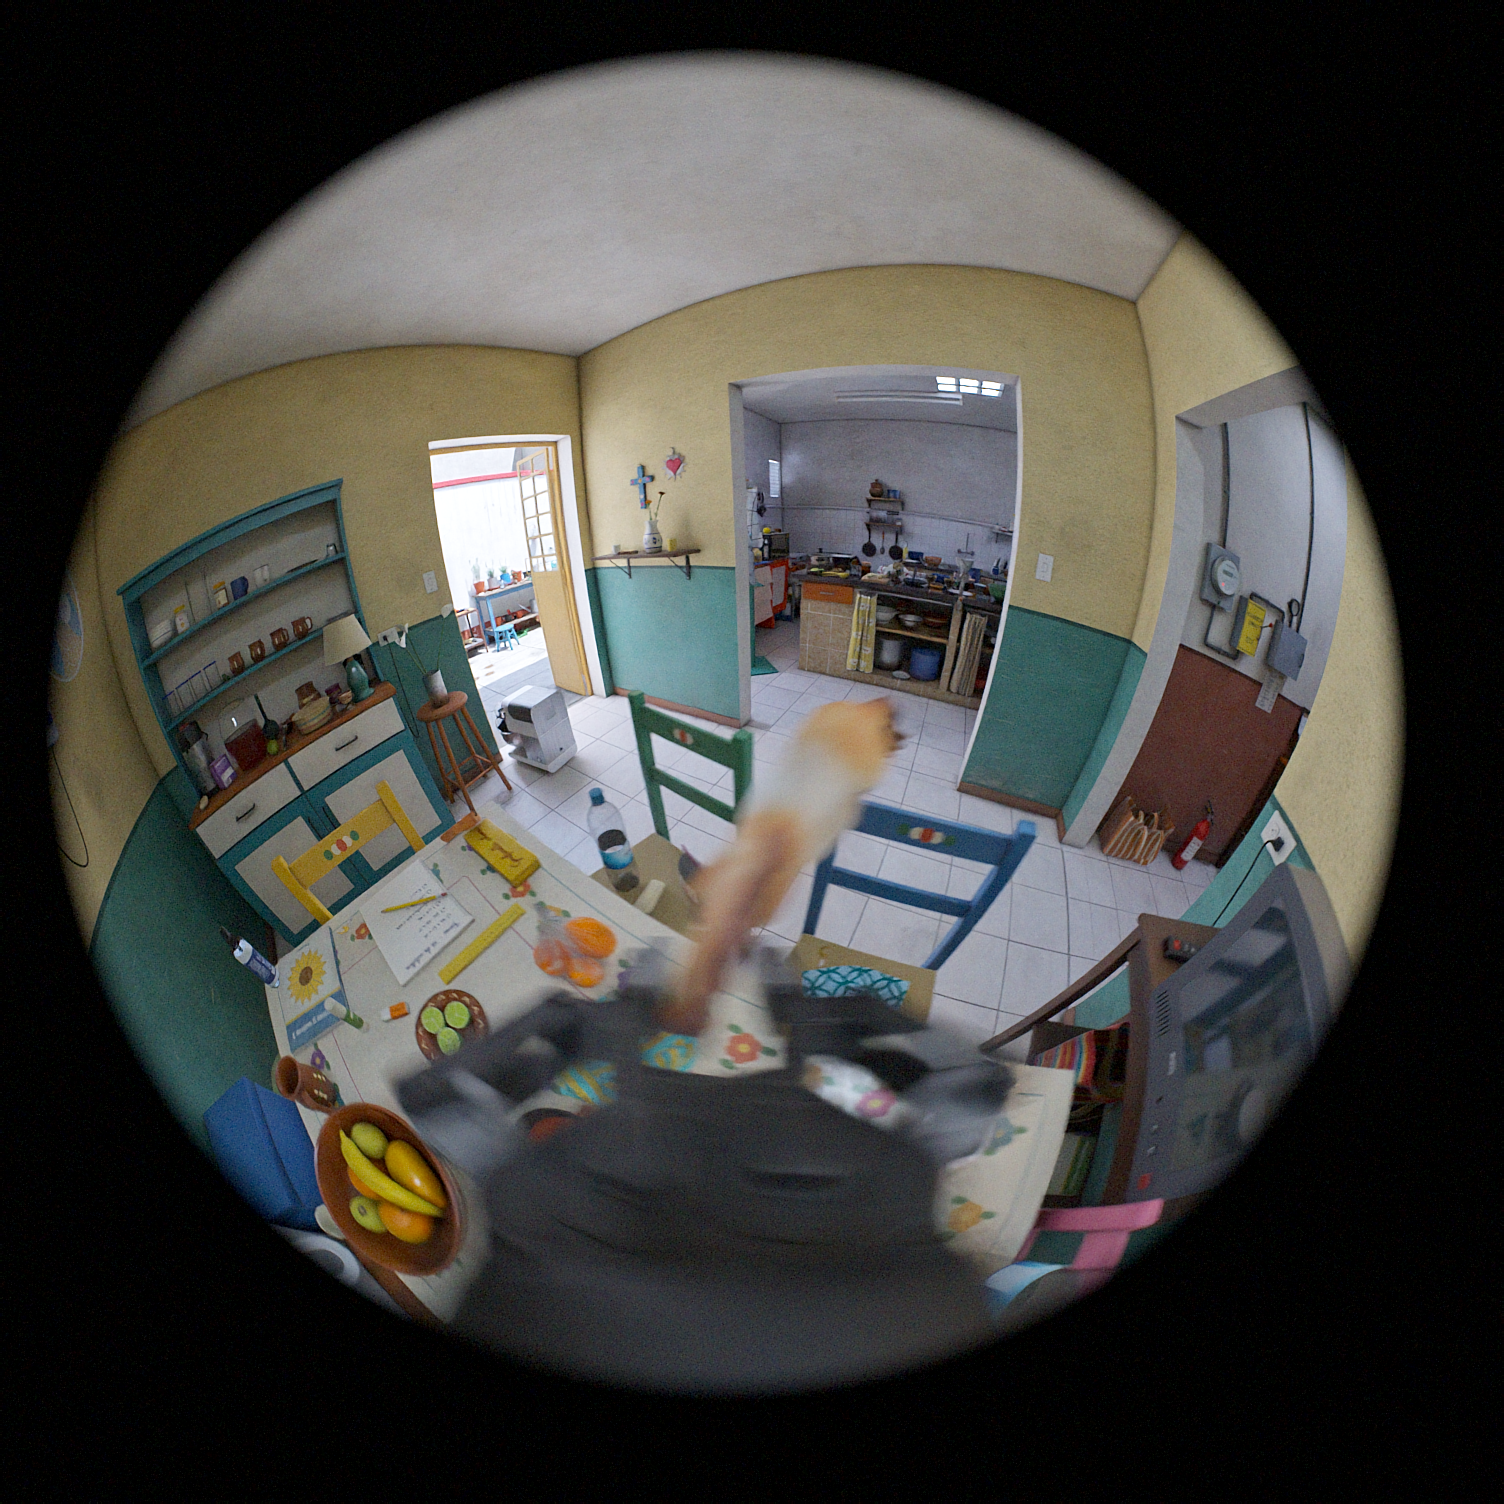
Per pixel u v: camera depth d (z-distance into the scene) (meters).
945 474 3.432
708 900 0.150
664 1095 0.051
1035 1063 0.478
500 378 1.392
